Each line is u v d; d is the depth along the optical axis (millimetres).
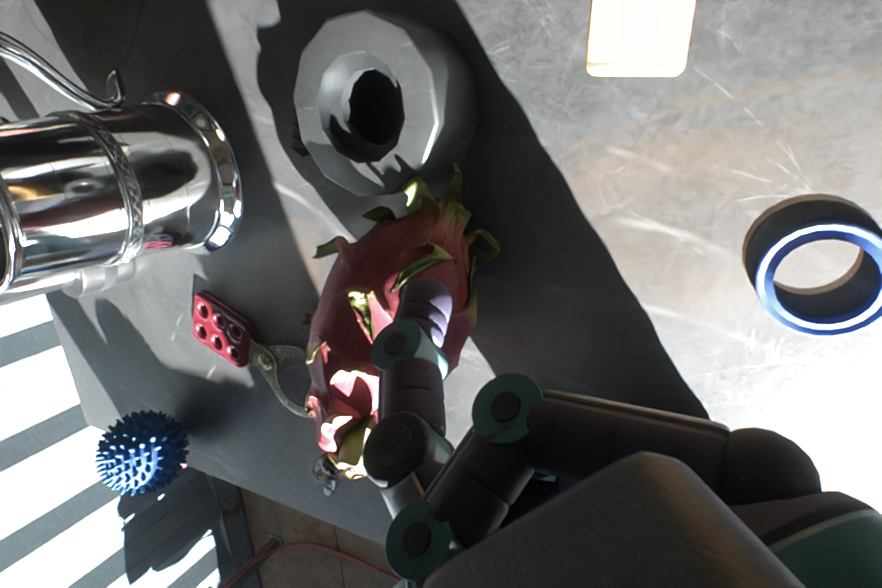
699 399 243
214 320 386
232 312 380
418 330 139
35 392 1529
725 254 218
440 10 242
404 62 215
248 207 343
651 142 218
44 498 1595
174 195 308
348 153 248
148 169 295
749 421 235
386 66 228
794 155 197
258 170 328
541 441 96
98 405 538
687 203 219
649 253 233
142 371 474
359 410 222
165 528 1946
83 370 529
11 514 1524
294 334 361
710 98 203
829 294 205
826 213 198
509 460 99
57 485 1623
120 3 339
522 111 239
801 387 221
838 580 64
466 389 306
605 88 220
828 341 211
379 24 215
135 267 427
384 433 122
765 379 227
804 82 188
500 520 100
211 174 325
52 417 1587
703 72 202
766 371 225
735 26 193
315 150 251
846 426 217
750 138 201
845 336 207
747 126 201
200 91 330
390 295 222
